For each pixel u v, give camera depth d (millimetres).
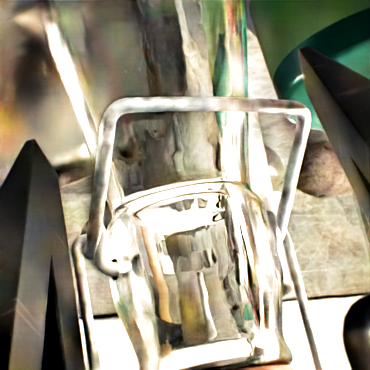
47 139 396
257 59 508
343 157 127
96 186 126
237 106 129
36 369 109
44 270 121
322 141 665
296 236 765
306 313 142
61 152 394
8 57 394
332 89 119
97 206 127
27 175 125
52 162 395
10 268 112
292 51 284
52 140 395
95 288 651
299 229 770
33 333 111
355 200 531
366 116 113
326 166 630
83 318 127
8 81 396
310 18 278
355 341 442
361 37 267
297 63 283
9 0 377
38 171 129
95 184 126
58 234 131
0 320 106
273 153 620
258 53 501
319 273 761
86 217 671
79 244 131
